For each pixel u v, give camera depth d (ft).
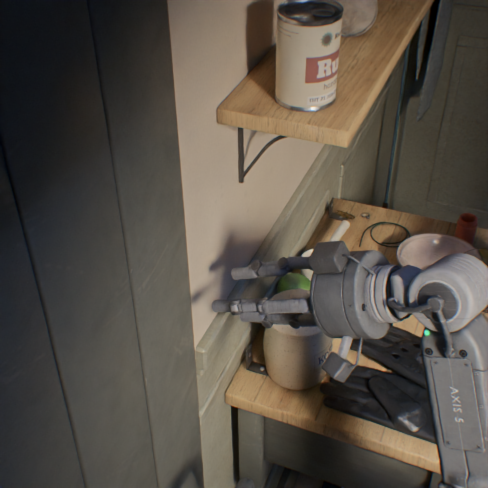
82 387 2.344
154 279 2.662
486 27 7.176
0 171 1.720
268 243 4.037
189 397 3.328
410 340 4.221
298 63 2.821
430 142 8.085
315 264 2.643
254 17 3.155
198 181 2.989
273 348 3.880
